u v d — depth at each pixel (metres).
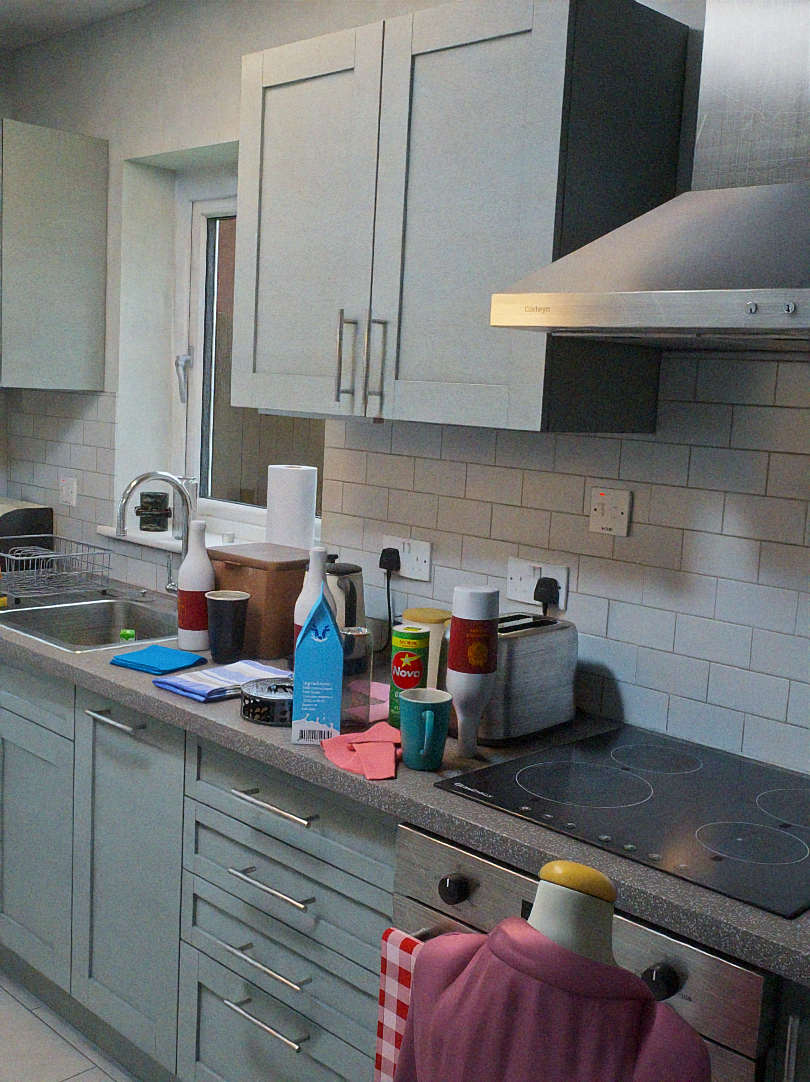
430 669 2.350
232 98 2.930
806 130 1.657
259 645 2.555
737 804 1.775
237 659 2.504
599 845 1.589
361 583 2.467
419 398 2.077
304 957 2.020
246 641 2.584
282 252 2.324
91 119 3.386
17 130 3.132
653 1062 1.055
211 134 2.998
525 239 1.891
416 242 2.070
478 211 1.966
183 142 3.083
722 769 1.940
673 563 2.116
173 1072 2.316
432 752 1.864
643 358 2.070
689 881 1.493
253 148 2.355
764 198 1.665
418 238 2.066
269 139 2.331
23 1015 2.777
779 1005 1.411
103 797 2.454
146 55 3.176
